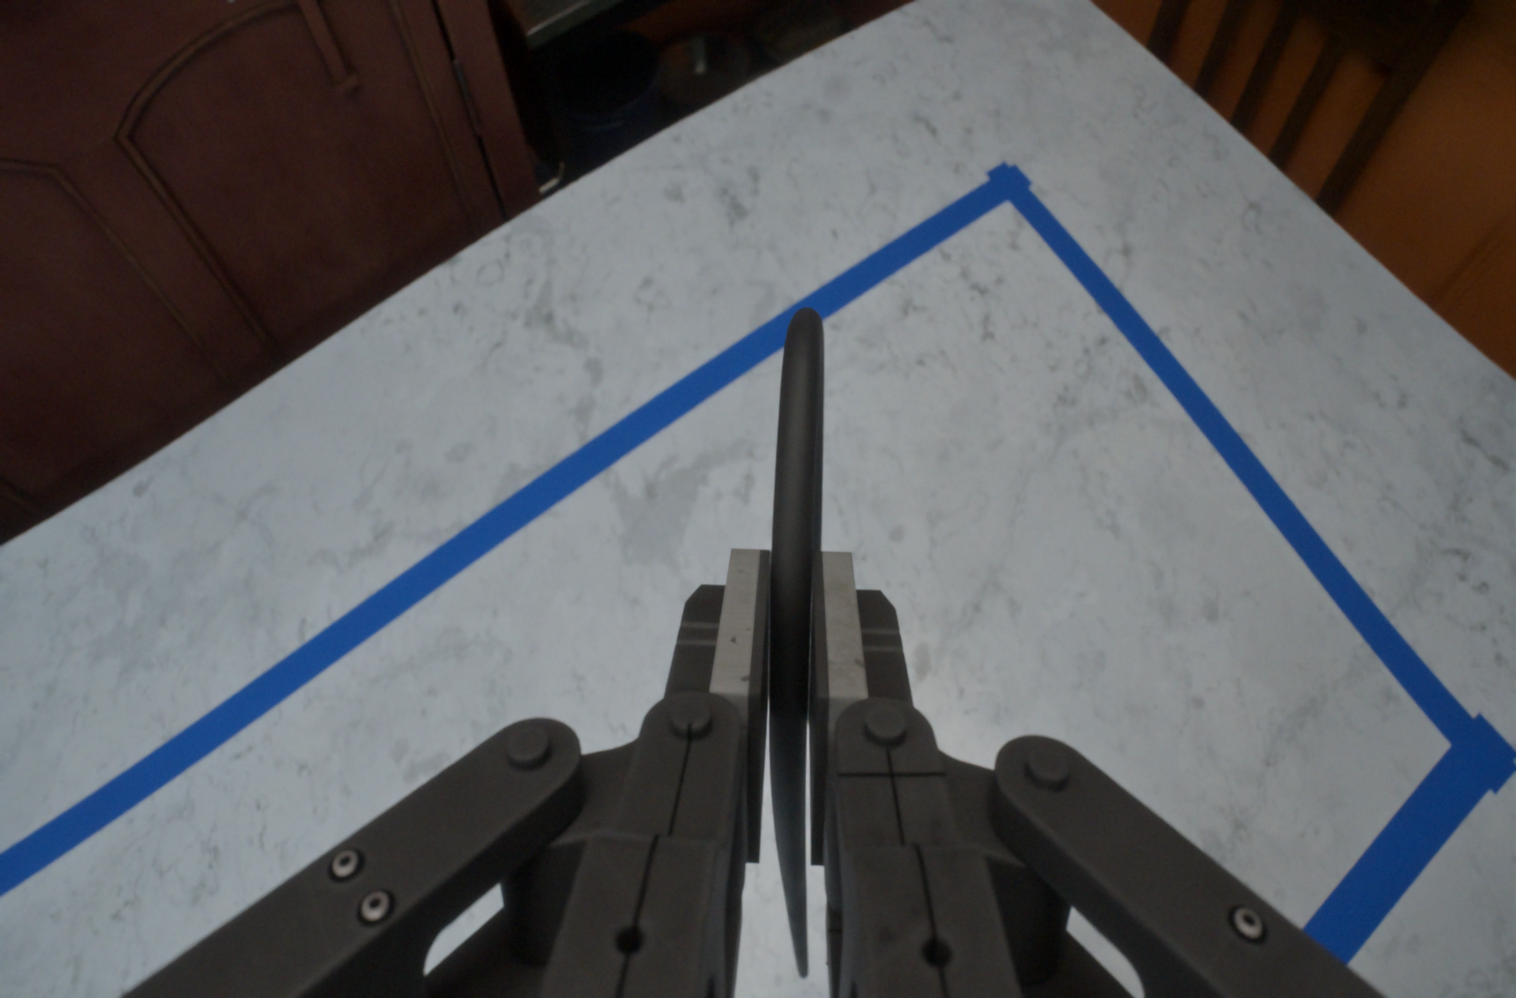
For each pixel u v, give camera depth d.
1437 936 0.443
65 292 0.620
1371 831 0.471
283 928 0.061
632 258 0.725
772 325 0.680
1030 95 0.802
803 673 0.124
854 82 0.822
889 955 0.056
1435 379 0.622
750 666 0.098
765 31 1.997
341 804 0.520
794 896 0.195
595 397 0.658
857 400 0.642
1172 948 0.061
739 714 0.094
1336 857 0.466
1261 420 0.613
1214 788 0.492
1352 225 1.153
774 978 0.463
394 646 0.570
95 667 0.574
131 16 0.536
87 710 0.559
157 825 0.517
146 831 0.516
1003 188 0.741
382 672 0.562
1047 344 0.657
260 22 0.594
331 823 0.514
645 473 0.623
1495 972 0.433
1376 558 0.554
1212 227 0.710
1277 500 0.580
